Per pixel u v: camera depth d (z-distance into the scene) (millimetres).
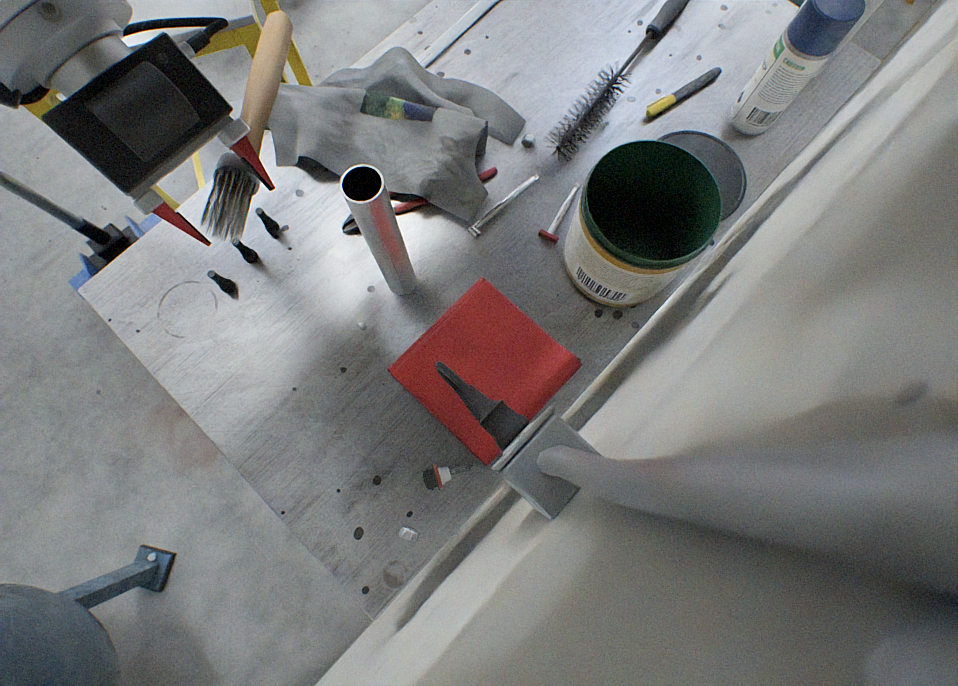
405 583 607
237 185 405
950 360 113
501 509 734
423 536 621
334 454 646
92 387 1531
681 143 752
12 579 1393
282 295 701
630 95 787
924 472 61
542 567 276
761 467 98
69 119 321
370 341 684
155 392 1528
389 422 657
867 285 192
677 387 348
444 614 428
